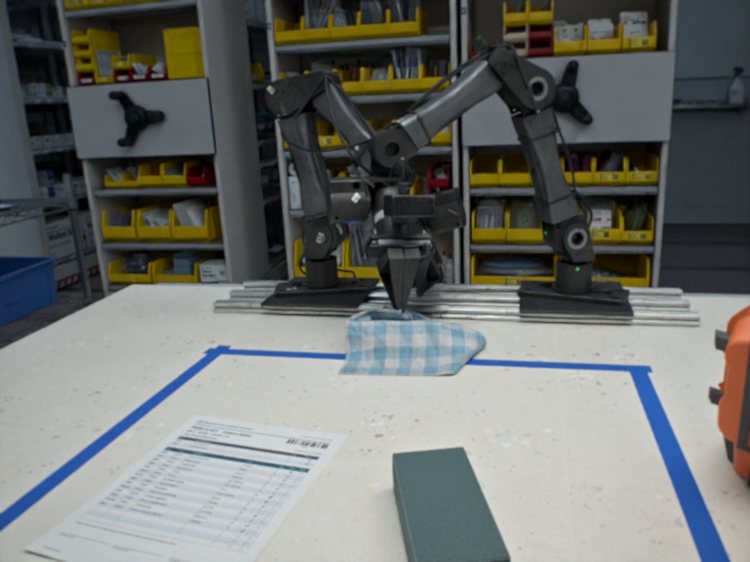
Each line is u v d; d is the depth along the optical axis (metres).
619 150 3.321
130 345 1.109
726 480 0.650
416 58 3.044
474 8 3.288
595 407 0.815
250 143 3.736
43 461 0.748
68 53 3.381
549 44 3.019
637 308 1.150
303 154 1.187
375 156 1.022
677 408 0.801
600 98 2.831
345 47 3.362
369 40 3.024
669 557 0.547
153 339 1.133
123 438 0.794
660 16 2.990
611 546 0.565
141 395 0.912
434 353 0.975
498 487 0.660
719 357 0.944
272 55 3.138
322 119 3.630
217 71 3.327
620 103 2.818
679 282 3.978
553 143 1.065
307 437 0.776
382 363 0.975
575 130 2.892
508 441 0.746
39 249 4.287
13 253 4.068
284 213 3.356
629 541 0.570
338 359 1.006
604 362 0.947
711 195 5.067
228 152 3.469
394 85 3.066
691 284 3.926
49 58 4.901
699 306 1.165
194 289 1.432
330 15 3.077
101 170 3.689
